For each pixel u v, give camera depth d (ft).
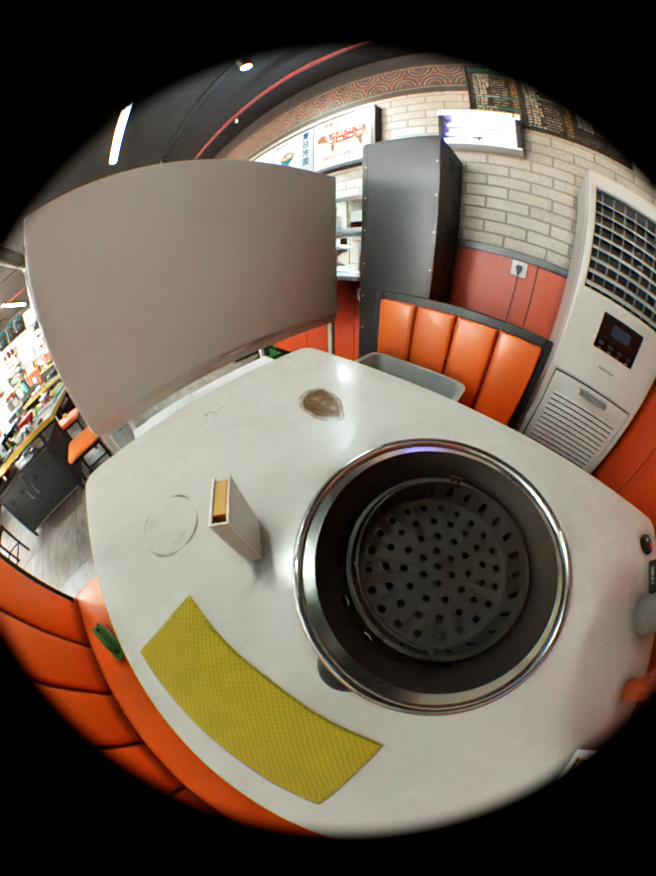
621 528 0.877
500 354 2.623
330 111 1.553
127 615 0.614
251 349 3.250
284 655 0.667
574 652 0.449
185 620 0.698
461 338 2.888
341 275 4.196
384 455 1.046
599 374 1.857
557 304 2.429
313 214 2.588
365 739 0.379
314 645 0.483
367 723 0.444
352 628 0.623
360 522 0.884
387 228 2.659
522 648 0.430
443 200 2.002
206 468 1.387
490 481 0.996
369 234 2.890
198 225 1.568
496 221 2.237
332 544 0.831
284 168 1.705
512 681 0.327
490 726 0.324
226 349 2.854
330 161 2.670
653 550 0.607
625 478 1.572
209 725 0.331
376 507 0.901
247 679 0.557
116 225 0.815
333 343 4.736
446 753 0.267
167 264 1.595
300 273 3.134
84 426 5.658
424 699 0.356
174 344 2.199
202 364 2.670
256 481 1.329
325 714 0.476
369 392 2.041
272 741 0.341
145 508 1.114
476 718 0.381
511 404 2.892
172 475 1.327
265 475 1.365
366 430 1.669
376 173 2.024
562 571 0.571
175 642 0.602
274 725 0.408
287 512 1.187
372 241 2.951
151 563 0.871
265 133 2.435
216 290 2.281
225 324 2.648
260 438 1.603
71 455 2.655
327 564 0.760
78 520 2.947
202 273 2.003
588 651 0.408
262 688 0.537
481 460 1.018
